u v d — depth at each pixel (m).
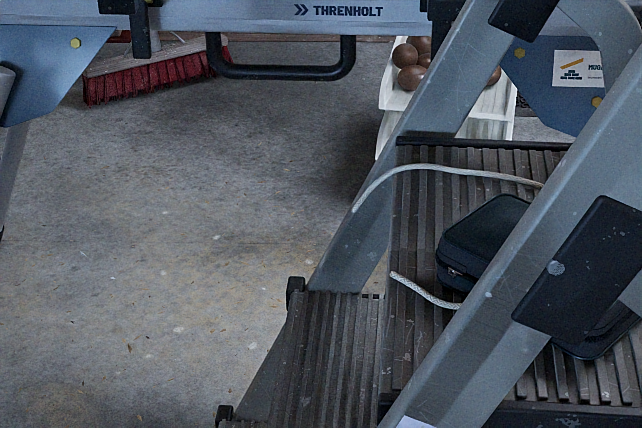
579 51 1.477
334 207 2.459
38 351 2.070
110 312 2.163
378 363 1.115
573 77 1.486
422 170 1.020
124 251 2.329
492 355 0.685
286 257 2.307
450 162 1.037
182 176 2.570
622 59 1.021
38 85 1.536
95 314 2.158
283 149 2.666
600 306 0.650
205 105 2.850
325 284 1.210
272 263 2.290
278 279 2.246
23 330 2.120
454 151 1.047
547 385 0.788
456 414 0.718
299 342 1.143
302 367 1.114
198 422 1.915
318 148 2.669
